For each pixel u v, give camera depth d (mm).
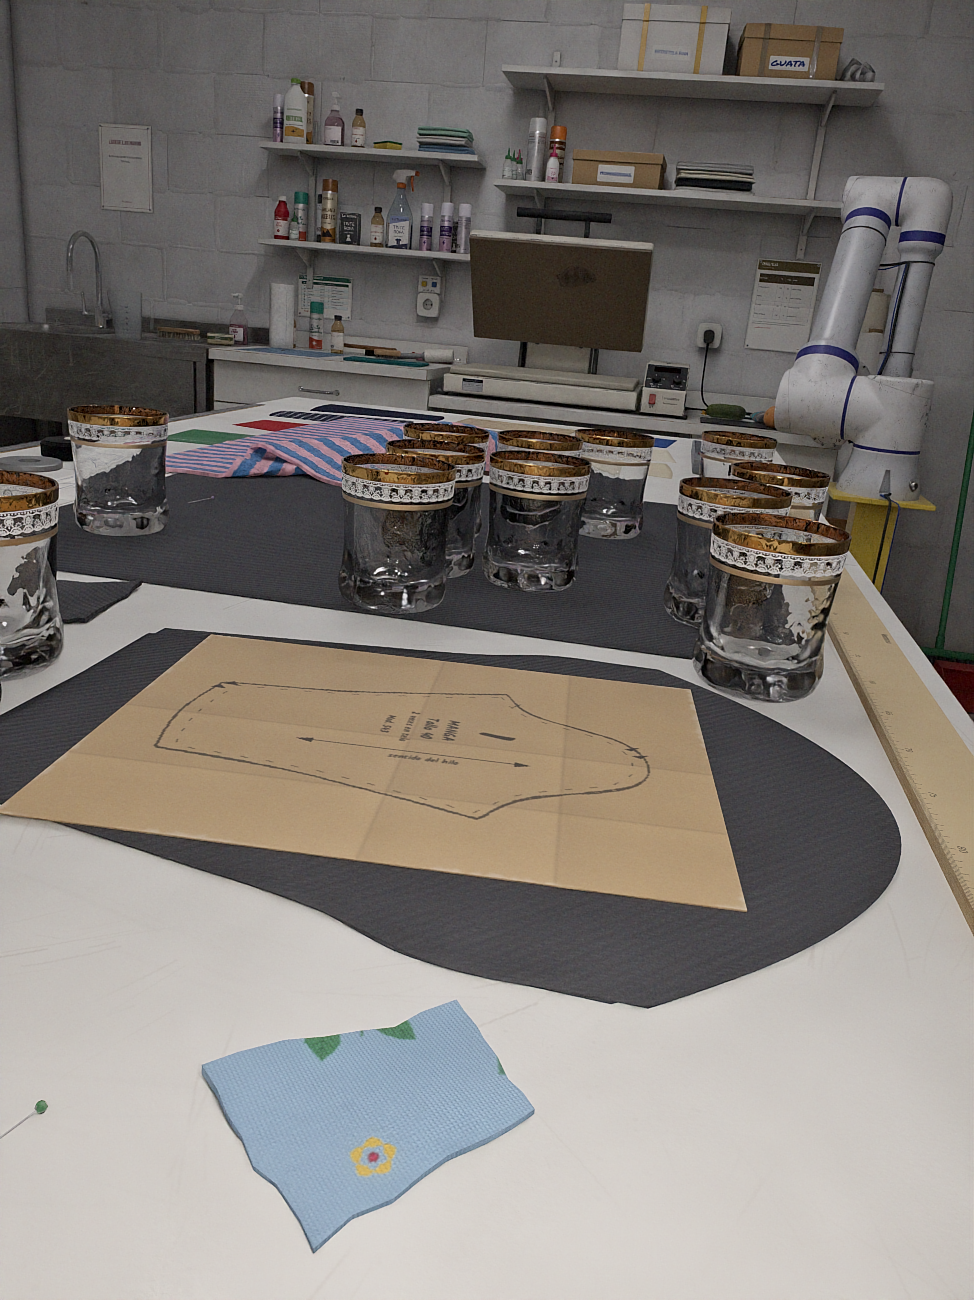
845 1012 305
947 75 3193
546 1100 260
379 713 487
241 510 917
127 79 3688
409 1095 254
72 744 429
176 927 317
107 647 551
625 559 859
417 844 371
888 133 3272
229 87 3627
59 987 286
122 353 3360
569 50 3379
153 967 297
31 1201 219
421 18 3436
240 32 3564
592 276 3245
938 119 3234
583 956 317
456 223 3513
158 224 3828
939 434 3515
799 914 350
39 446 1165
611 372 3669
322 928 323
